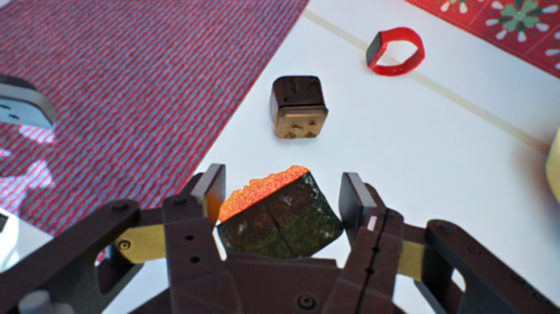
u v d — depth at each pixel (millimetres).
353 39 468
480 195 365
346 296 59
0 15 402
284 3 483
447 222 100
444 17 514
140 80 380
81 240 82
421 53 396
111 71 381
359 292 60
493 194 368
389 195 351
